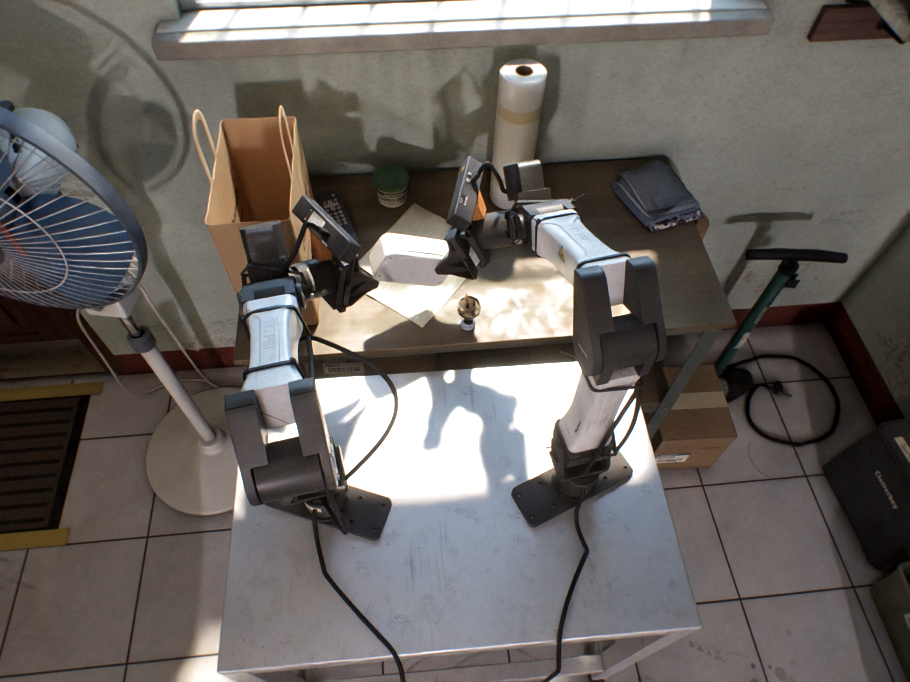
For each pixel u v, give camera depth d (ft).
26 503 5.697
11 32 3.539
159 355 4.639
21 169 3.010
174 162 4.372
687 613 3.090
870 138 4.824
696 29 3.715
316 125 4.239
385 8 3.672
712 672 5.048
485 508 3.362
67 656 5.038
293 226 3.192
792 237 5.713
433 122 4.312
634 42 3.968
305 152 4.412
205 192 4.617
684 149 4.731
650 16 3.694
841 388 6.510
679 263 4.162
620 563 3.216
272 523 3.300
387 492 3.402
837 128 4.710
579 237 2.624
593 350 2.341
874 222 5.653
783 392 6.473
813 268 6.136
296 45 3.554
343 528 2.623
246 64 3.833
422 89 4.094
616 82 4.195
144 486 5.819
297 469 2.147
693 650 5.134
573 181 4.576
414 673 4.397
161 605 5.258
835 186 5.221
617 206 4.443
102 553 5.482
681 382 4.563
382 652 2.974
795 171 5.034
